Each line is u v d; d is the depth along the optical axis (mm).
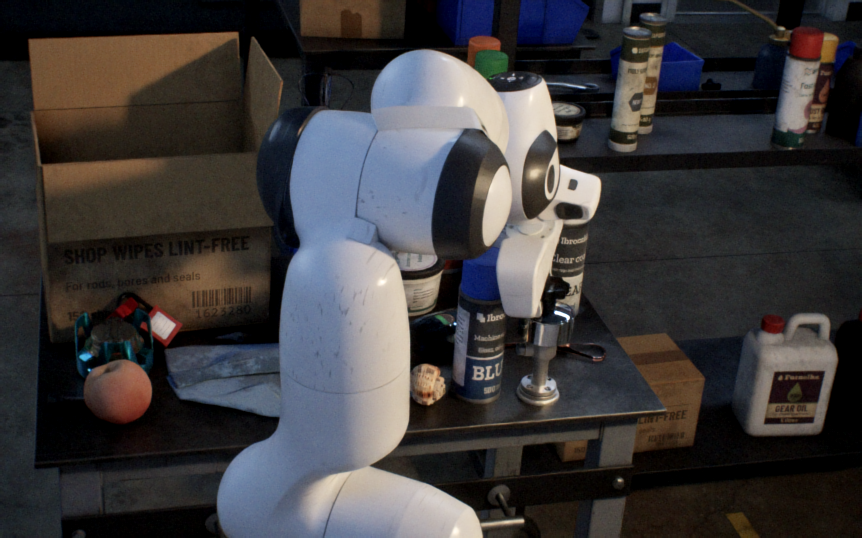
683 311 4011
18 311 3757
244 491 1202
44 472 3101
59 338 1792
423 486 1198
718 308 4042
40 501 3005
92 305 1785
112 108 1877
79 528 1634
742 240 4490
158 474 1639
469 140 1080
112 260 1765
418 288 1901
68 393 1690
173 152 1934
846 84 2714
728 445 3016
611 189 4808
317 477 1137
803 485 3248
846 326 3091
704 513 3122
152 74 1885
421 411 1705
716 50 6405
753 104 2862
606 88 2944
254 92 1862
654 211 4658
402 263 1912
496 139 1225
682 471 3268
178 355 1786
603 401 1754
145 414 1660
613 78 3009
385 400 1097
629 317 3956
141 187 1715
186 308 1830
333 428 1097
